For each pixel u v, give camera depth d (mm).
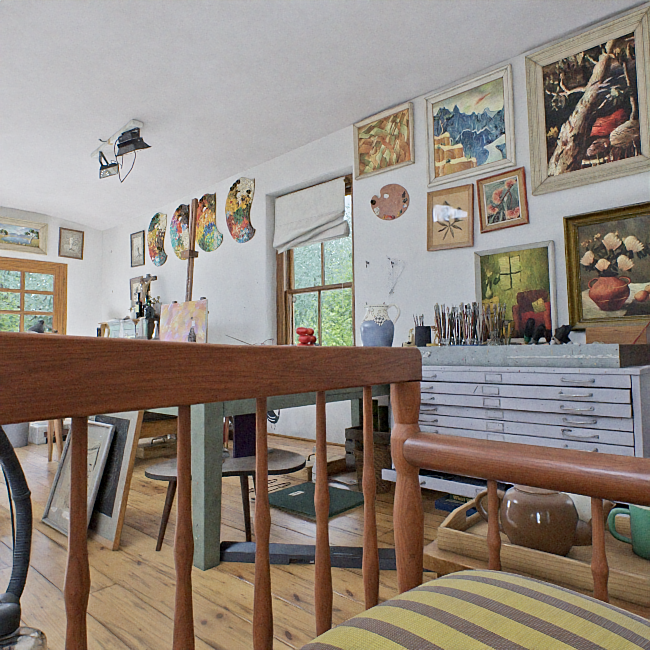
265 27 2947
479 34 3037
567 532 879
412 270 3746
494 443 746
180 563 525
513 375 2266
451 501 2483
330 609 684
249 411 2032
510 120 3231
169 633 1434
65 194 5997
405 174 3817
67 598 442
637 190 2774
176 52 3178
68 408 436
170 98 3756
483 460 738
